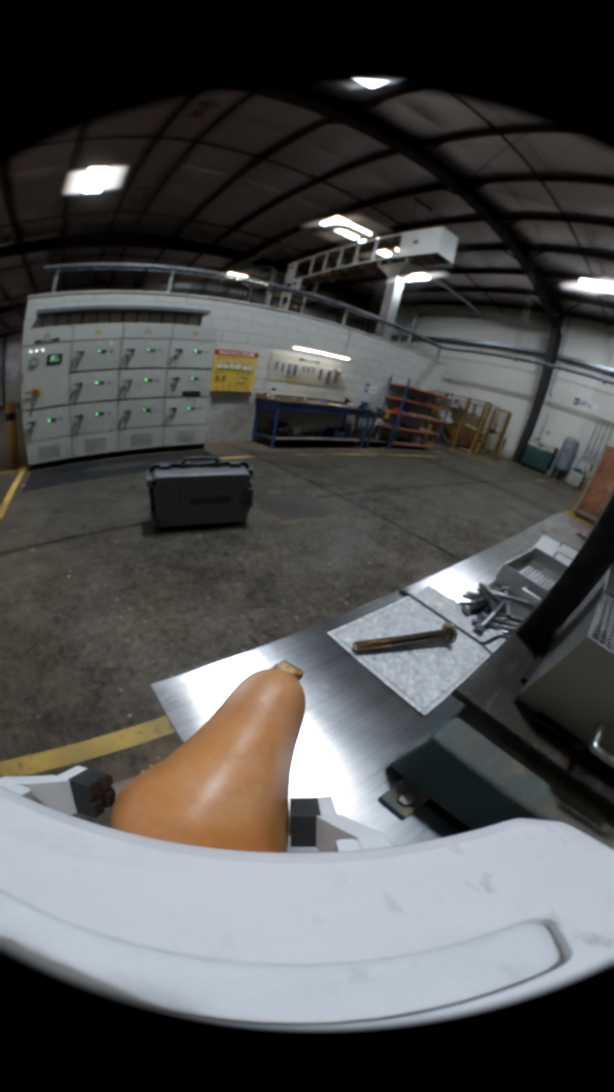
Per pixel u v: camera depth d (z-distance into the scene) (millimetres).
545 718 194
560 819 124
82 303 2022
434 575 656
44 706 776
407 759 241
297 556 1975
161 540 1900
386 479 3961
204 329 2943
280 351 4119
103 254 4983
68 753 657
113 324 2263
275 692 113
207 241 5784
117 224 3360
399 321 11670
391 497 3315
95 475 2807
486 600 542
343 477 3716
